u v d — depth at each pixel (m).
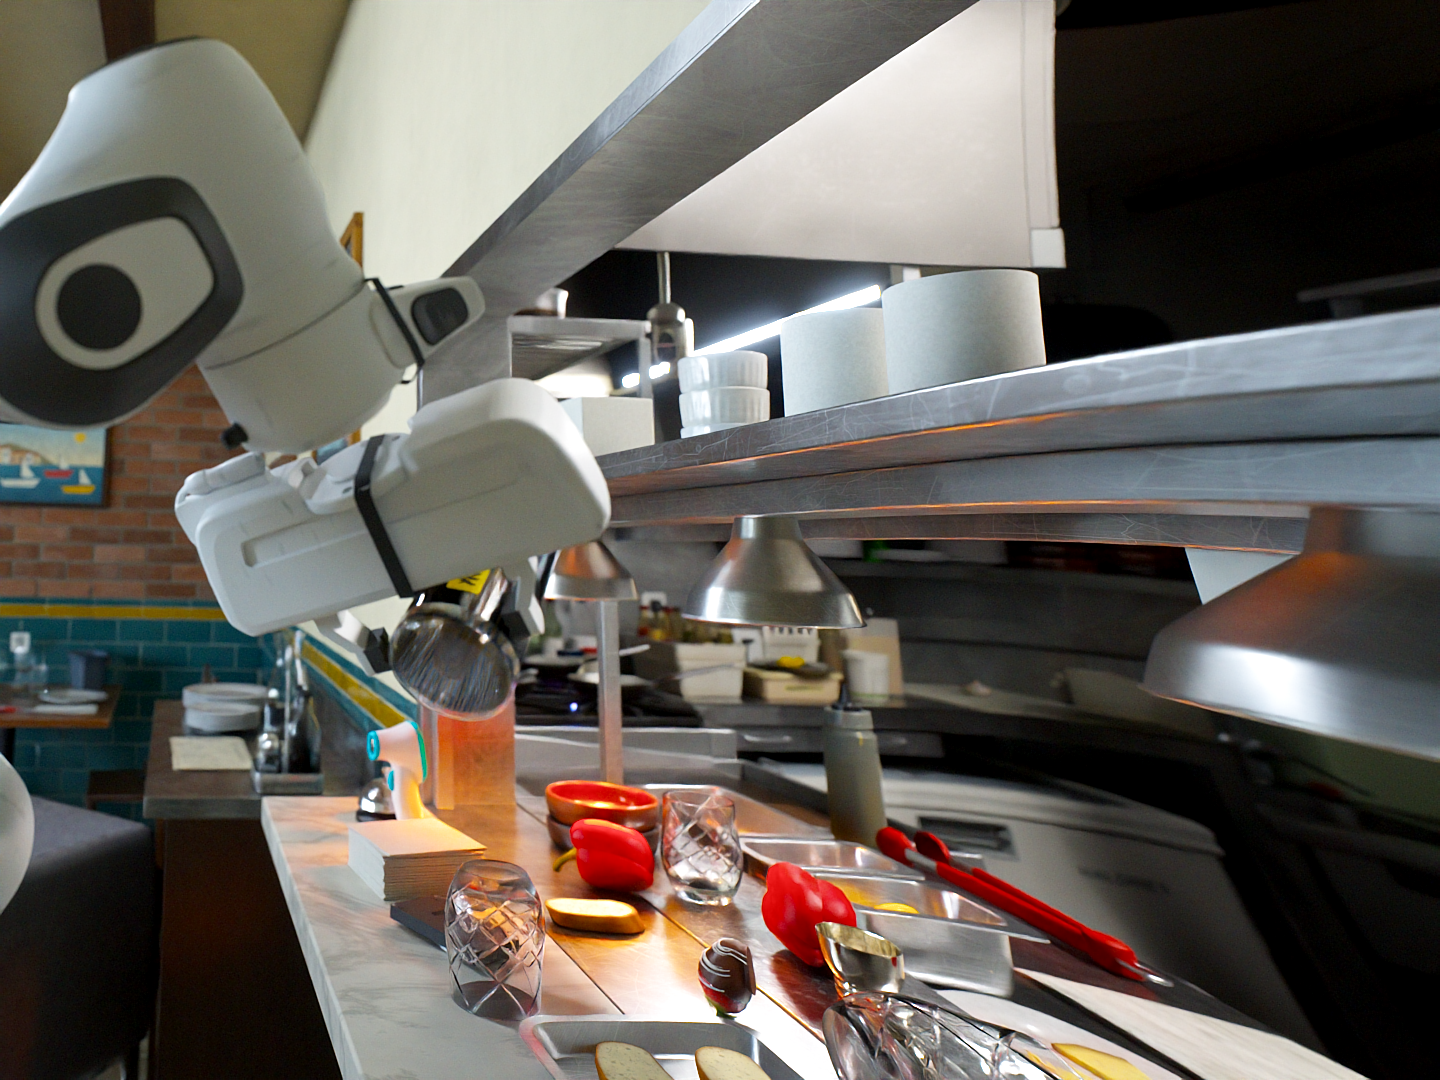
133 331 0.354
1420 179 3.661
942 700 3.013
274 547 0.473
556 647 3.251
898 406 0.522
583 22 0.948
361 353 0.408
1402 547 0.473
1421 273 1.949
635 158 0.914
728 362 0.962
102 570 4.039
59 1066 1.819
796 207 1.665
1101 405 0.420
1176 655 0.492
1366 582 0.470
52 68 2.762
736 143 0.874
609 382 3.199
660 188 0.987
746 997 0.781
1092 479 0.545
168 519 4.093
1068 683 3.473
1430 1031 3.059
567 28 0.988
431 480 0.435
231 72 0.387
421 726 1.441
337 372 0.404
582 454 0.424
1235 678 0.471
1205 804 2.904
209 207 0.380
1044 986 1.067
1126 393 0.412
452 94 1.412
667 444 0.767
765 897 0.943
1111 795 2.882
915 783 2.709
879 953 0.821
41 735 3.917
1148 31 2.561
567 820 1.200
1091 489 0.545
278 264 0.395
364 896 1.029
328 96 2.687
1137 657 3.519
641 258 3.145
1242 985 2.698
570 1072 0.689
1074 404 0.429
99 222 0.348
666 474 0.793
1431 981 3.283
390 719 1.650
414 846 1.053
